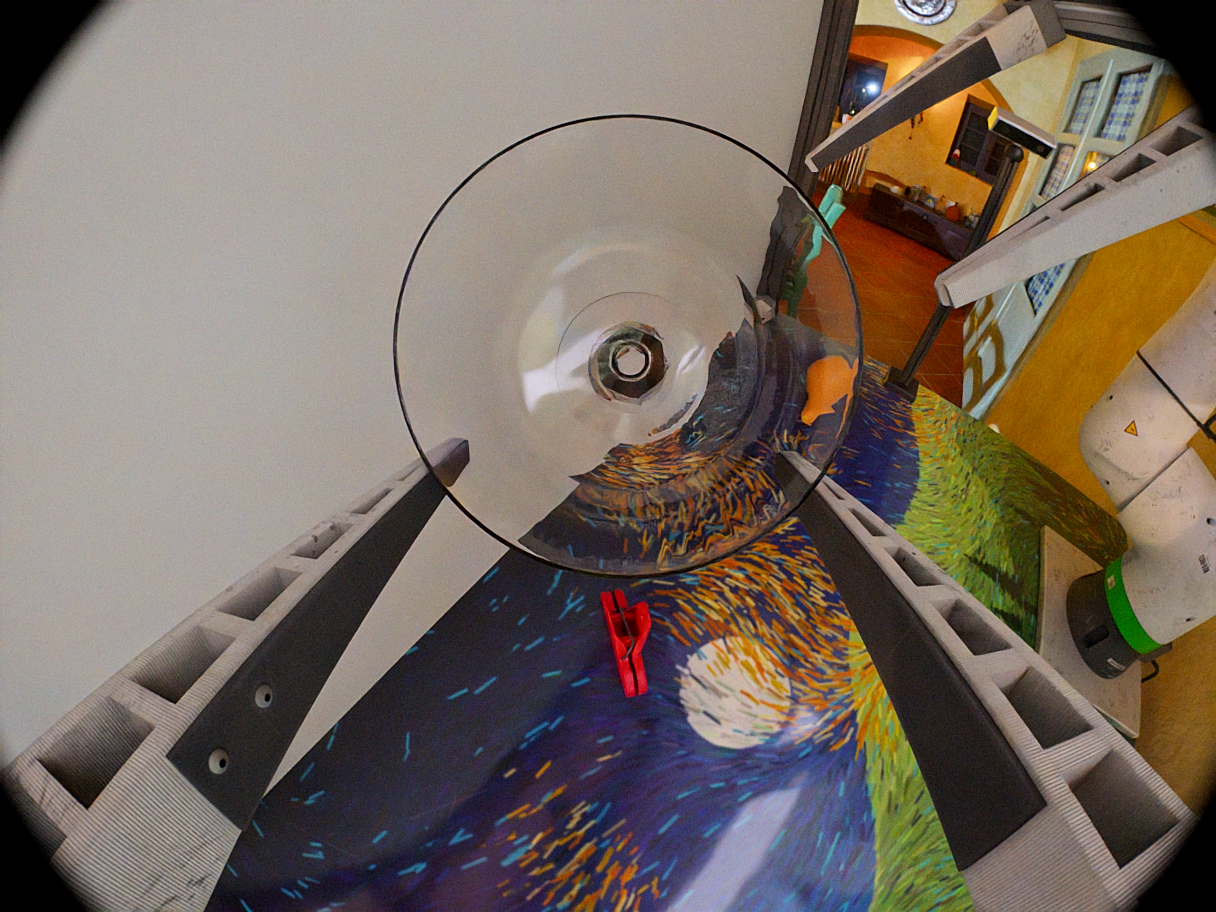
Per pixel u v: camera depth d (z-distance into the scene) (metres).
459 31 0.137
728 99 0.337
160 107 0.070
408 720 0.335
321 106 0.117
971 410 1.864
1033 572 0.444
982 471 0.556
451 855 0.266
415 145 0.161
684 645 0.397
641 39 0.217
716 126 0.349
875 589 0.054
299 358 0.172
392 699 0.345
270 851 0.234
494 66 0.163
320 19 0.092
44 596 0.089
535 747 0.332
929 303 2.835
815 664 0.385
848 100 3.634
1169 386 0.244
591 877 0.264
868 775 0.313
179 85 0.070
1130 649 0.288
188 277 0.112
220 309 0.129
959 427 0.614
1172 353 0.237
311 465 0.206
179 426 0.133
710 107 0.323
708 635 0.404
